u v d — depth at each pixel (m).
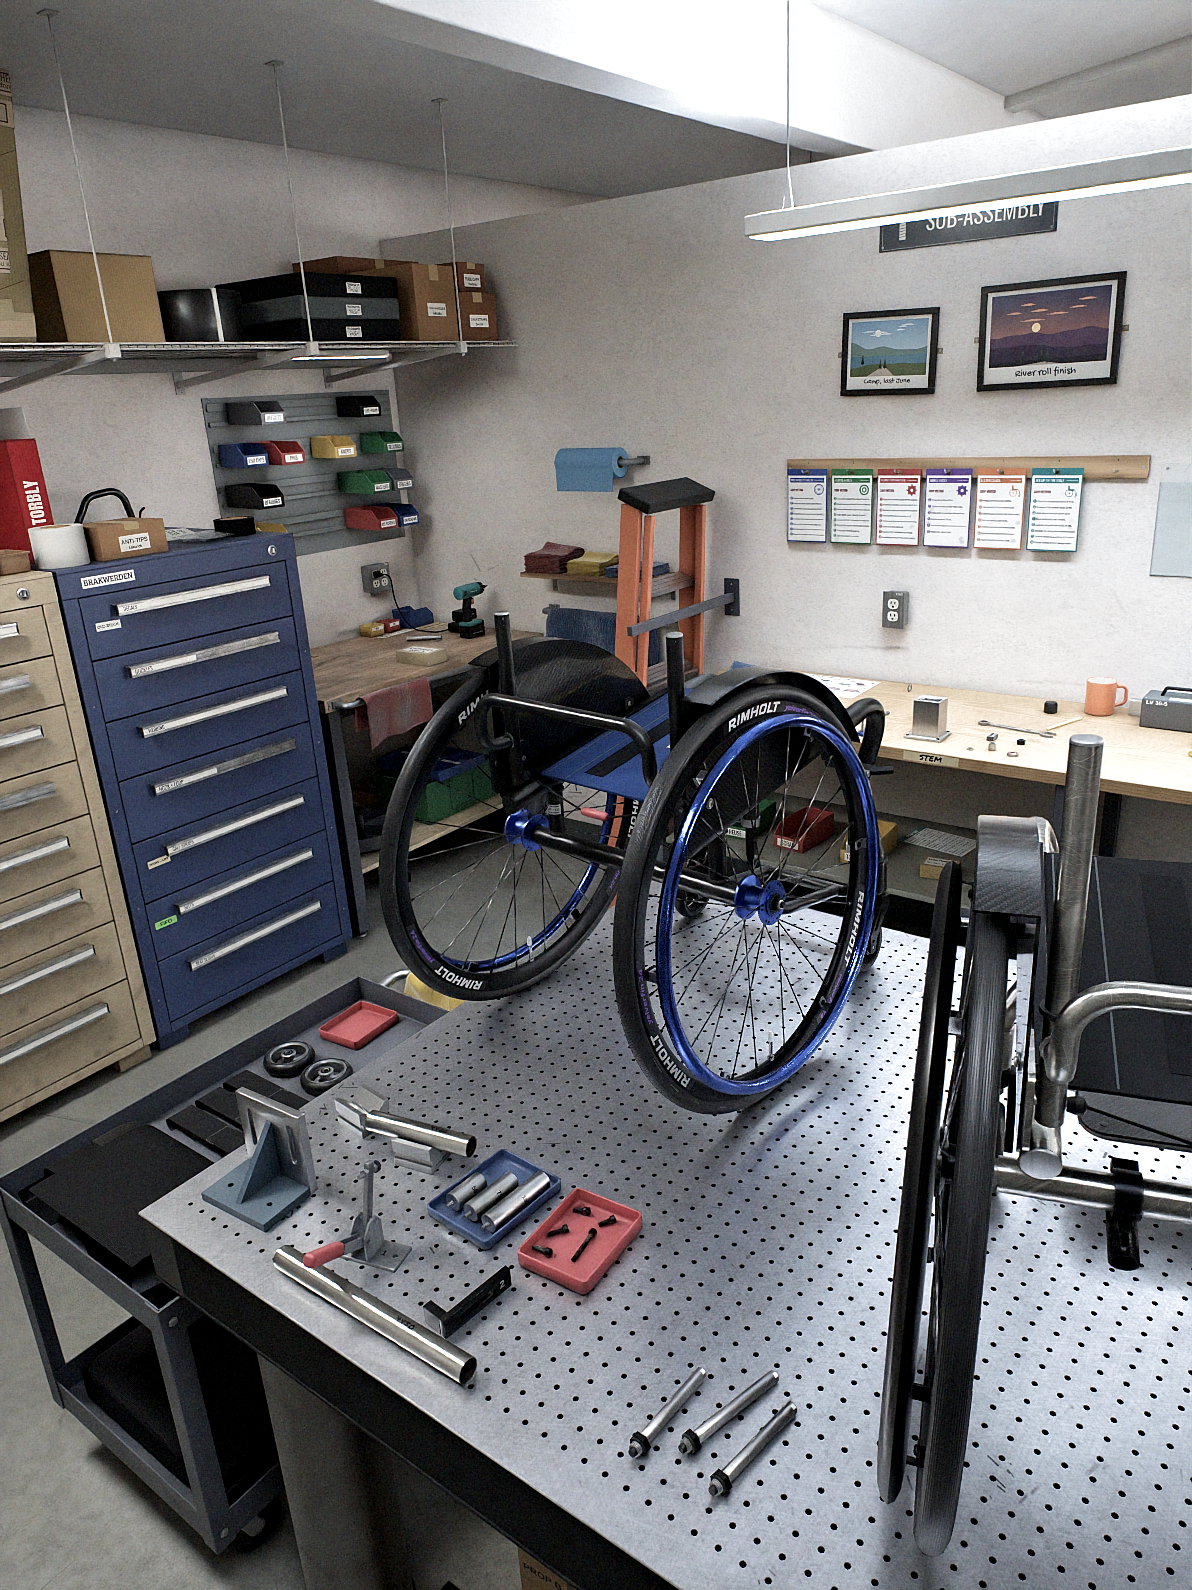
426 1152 1.455
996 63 3.808
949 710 3.259
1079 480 3.070
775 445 3.609
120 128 3.488
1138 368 2.924
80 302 2.991
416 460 4.590
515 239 3.968
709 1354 1.171
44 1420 2.128
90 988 3.087
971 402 3.203
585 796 4.597
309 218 4.086
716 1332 1.200
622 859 1.661
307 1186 1.440
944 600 3.429
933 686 3.515
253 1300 1.303
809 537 3.609
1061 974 0.807
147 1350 2.019
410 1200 1.422
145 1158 1.856
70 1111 3.073
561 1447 1.079
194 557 3.124
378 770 4.494
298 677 3.483
